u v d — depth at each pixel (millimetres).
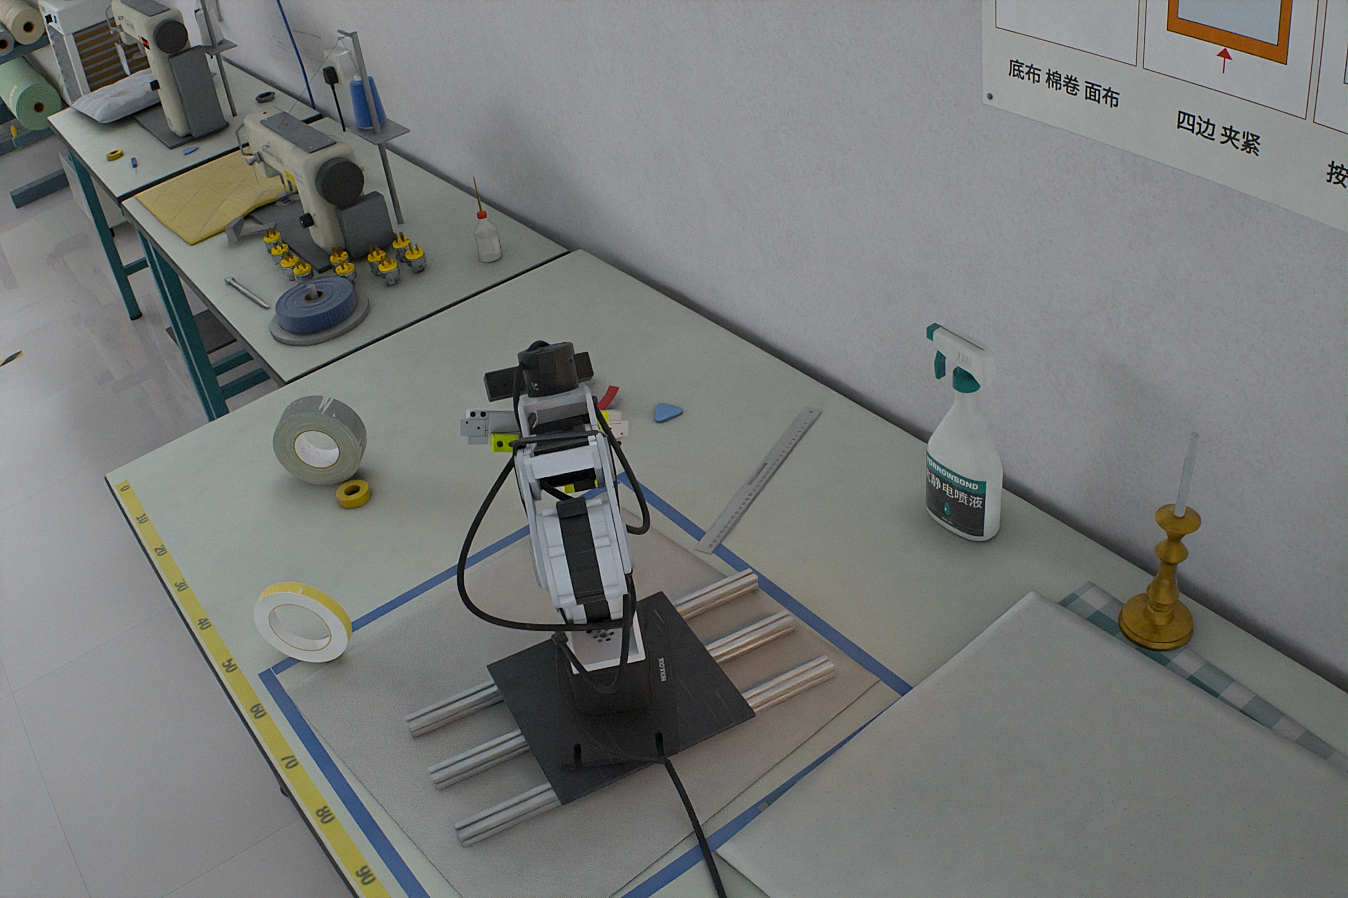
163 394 3609
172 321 3169
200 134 3113
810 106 1595
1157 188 1200
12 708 2578
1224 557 1348
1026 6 1222
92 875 2183
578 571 1005
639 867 1183
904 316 1641
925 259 1552
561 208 2325
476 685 1409
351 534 1663
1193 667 1289
